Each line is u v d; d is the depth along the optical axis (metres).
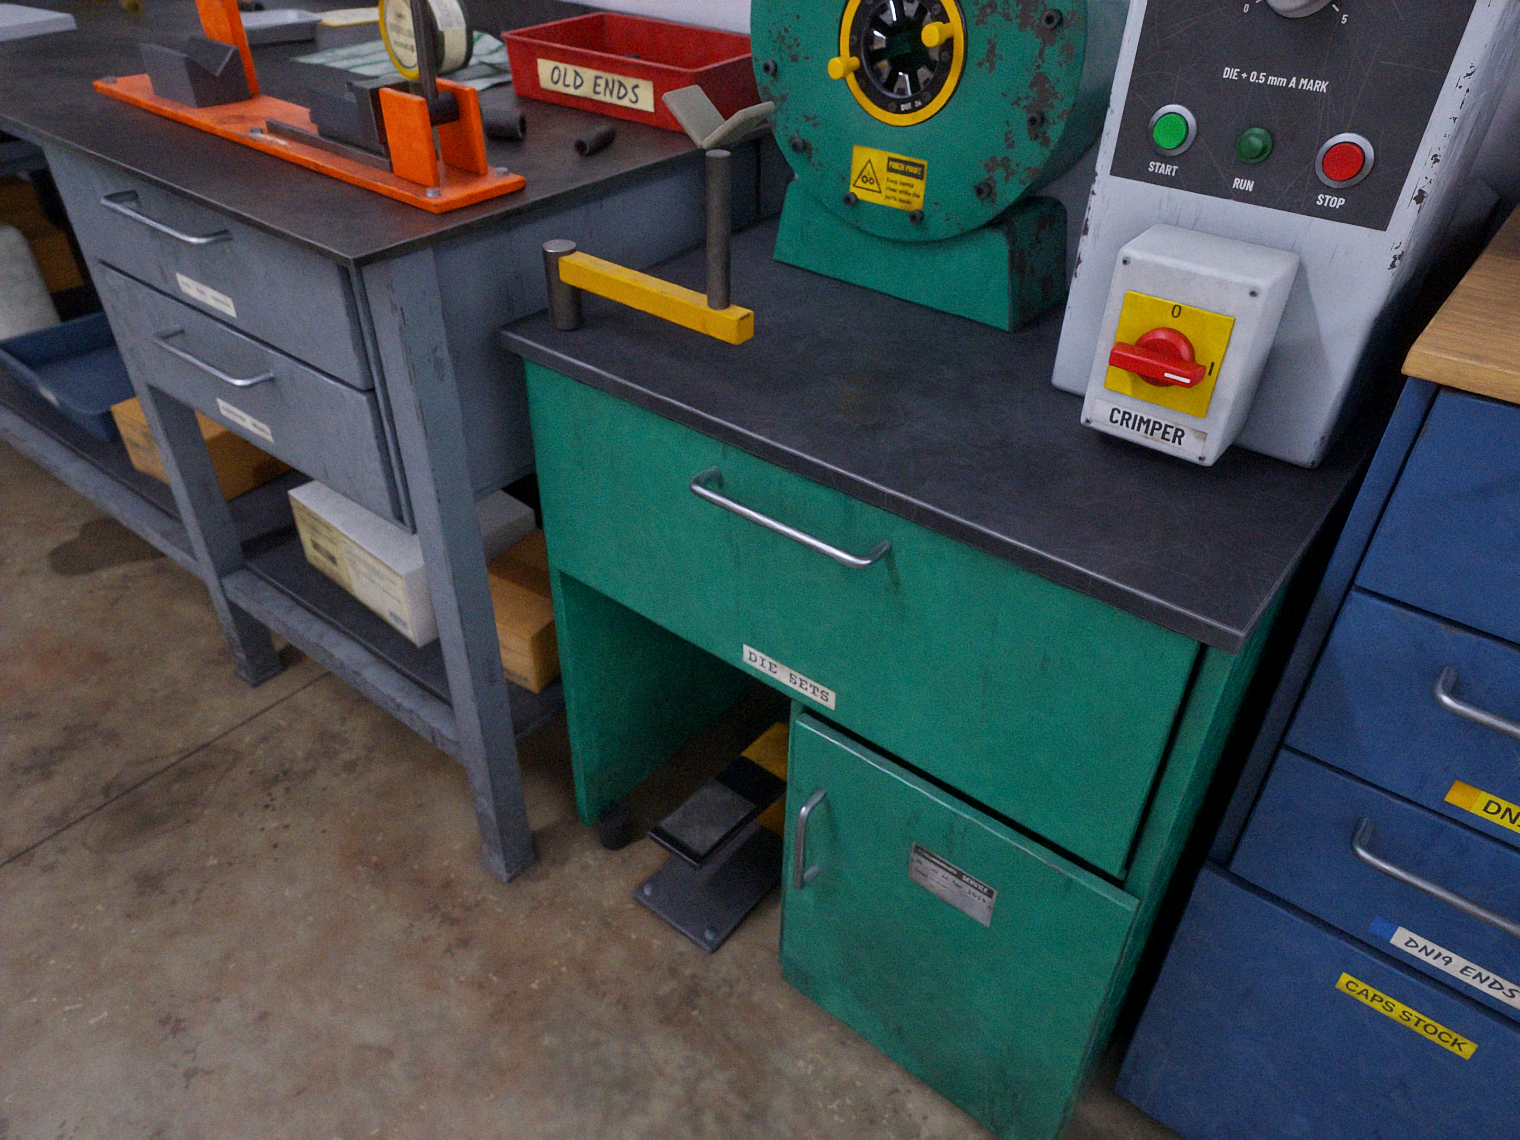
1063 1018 1.007
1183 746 0.799
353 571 1.567
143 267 1.258
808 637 0.985
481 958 1.395
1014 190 0.980
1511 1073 0.878
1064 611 0.789
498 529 1.544
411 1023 1.323
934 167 1.018
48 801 1.592
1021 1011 1.043
